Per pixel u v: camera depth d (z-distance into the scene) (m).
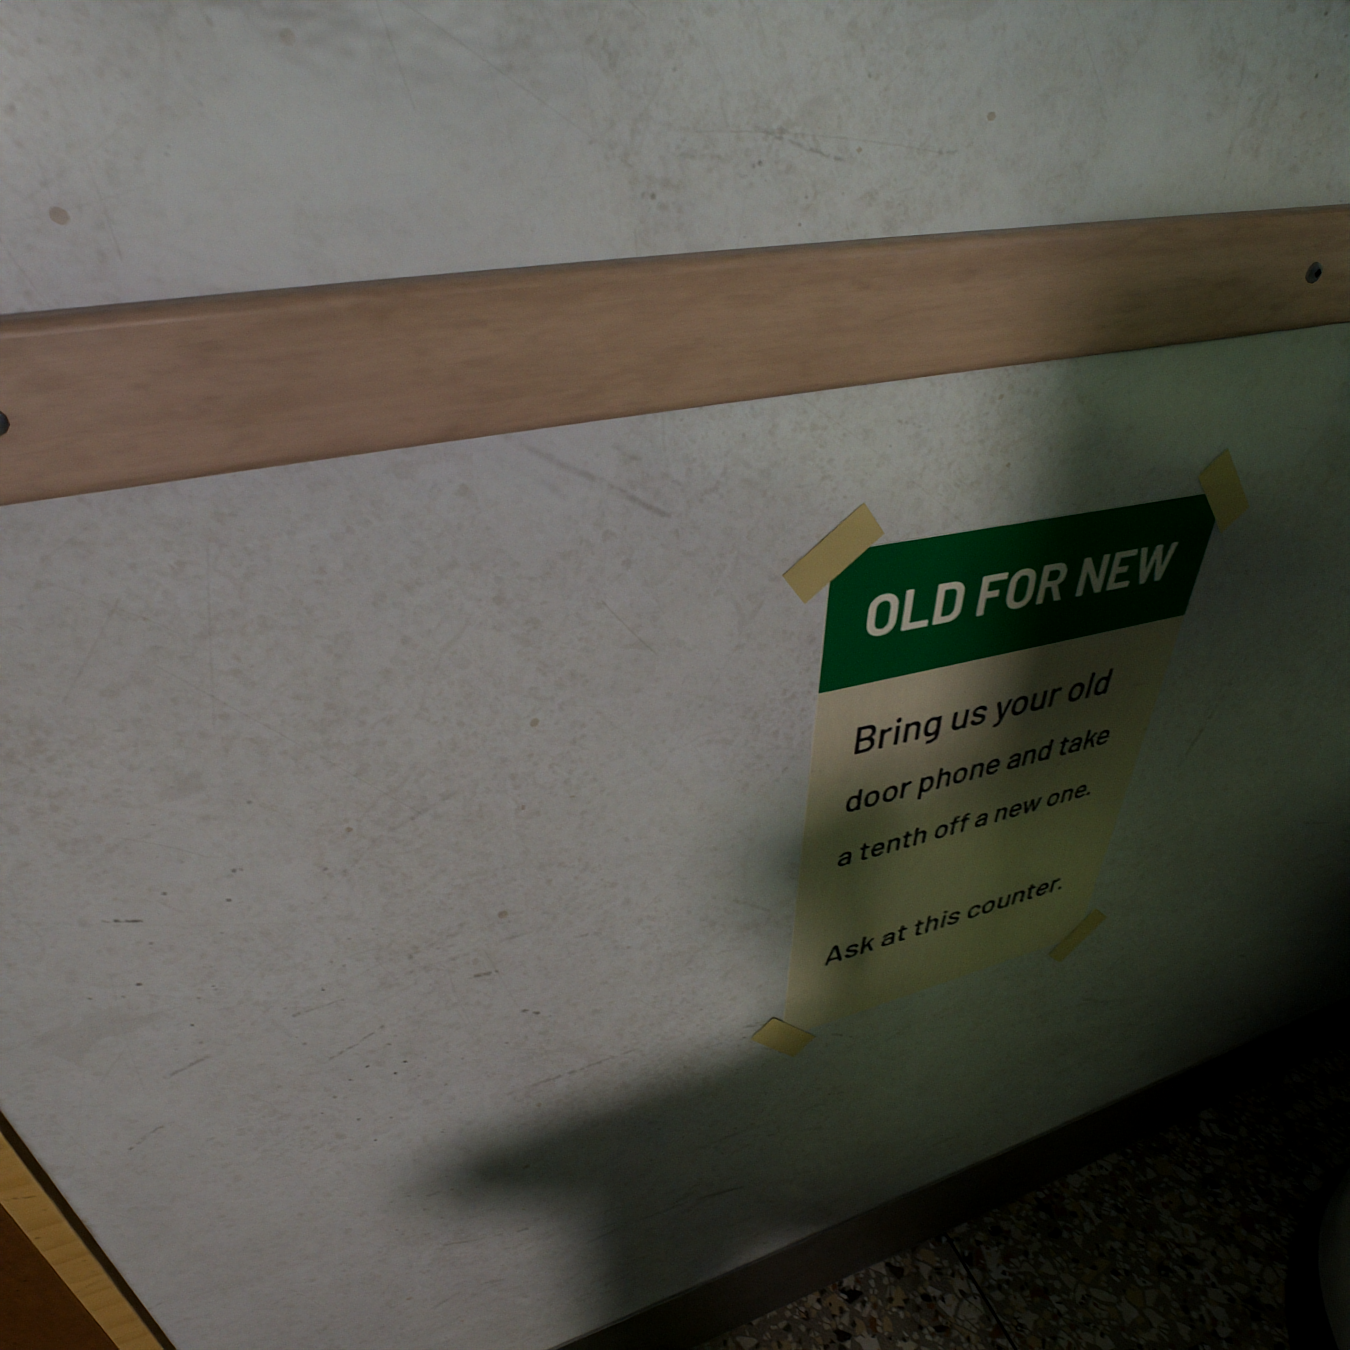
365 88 0.231
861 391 0.327
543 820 0.371
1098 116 0.308
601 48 0.246
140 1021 0.347
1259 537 0.448
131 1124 0.371
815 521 0.347
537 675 0.336
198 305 0.227
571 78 0.247
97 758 0.291
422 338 0.249
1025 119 0.299
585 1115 0.480
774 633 0.367
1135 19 0.296
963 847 0.483
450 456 0.285
